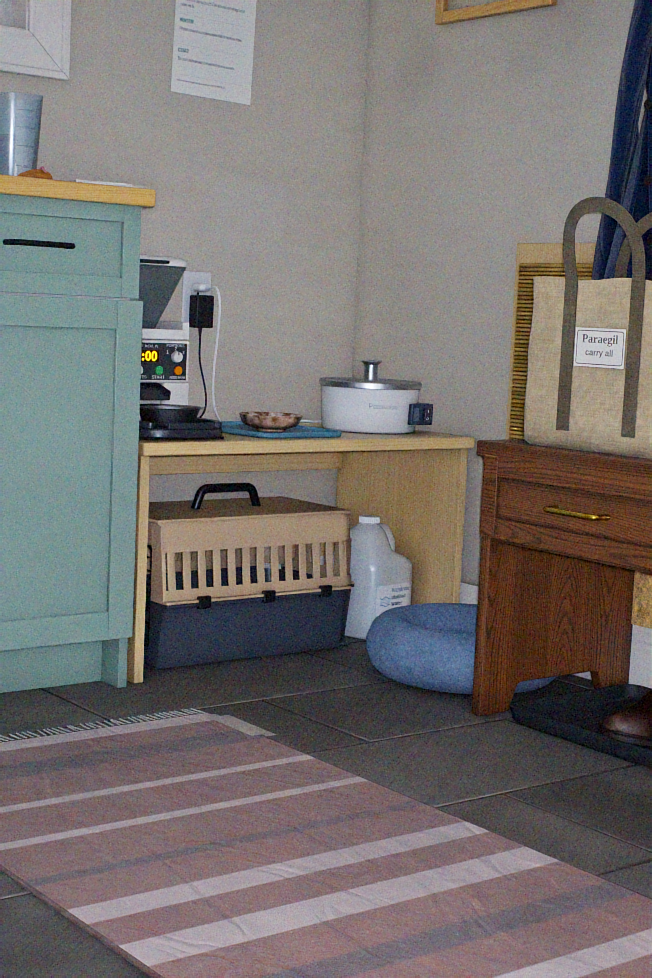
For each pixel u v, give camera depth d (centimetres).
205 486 308.2
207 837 199.7
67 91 305.8
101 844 195.3
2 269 252.8
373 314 351.0
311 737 251.6
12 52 296.3
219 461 334.2
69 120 306.8
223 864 190.3
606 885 189.1
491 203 319.5
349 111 348.5
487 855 197.8
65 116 306.2
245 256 336.2
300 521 307.8
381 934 171.0
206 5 322.4
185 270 327.4
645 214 268.7
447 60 328.5
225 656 300.6
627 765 244.0
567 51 301.3
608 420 247.8
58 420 262.3
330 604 313.4
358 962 163.3
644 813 220.2
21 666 271.7
